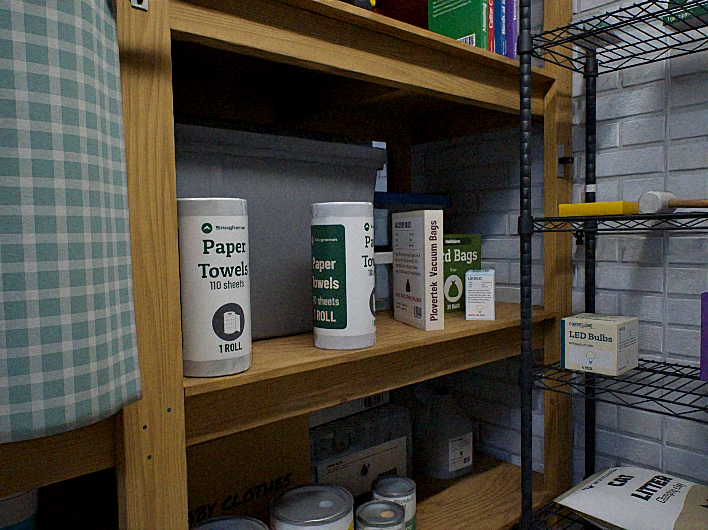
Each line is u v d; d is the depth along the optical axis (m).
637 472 1.372
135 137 0.776
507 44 1.381
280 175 1.159
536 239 1.692
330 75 1.403
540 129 1.663
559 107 1.516
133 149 0.775
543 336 1.568
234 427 0.934
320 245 1.075
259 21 0.944
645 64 1.437
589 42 1.326
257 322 1.171
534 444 1.732
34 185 0.603
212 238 0.873
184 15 0.857
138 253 0.783
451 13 1.369
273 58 0.992
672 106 1.395
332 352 1.058
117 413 0.792
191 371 0.885
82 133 0.642
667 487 1.280
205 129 1.016
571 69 1.441
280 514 1.083
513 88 1.439
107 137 0.697
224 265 0.883
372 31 1.113
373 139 1.864
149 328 0.796
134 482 0.788
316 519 1.061
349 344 1.070
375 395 1.682
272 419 0.983
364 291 1.080
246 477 1.229
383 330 1.287
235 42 0.916
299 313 1.242
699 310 1.373
